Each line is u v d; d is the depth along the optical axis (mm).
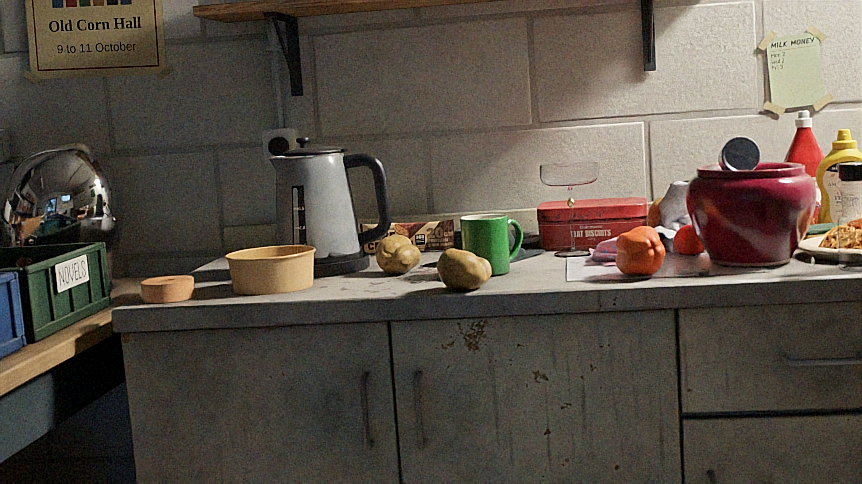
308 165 1895
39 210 2023
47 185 2027
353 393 1713
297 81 2246
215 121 2289
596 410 1670
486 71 2207
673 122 2178
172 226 2334
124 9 2276
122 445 2418
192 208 2323
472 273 1638
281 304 1681
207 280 1951
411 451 1715
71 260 1821
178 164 2313
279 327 1712
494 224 1763
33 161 2069
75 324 1831
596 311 1627
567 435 1681
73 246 1963
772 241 1651
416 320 1685
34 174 2043
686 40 2153
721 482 1663
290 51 2239
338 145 2266
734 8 2134
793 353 1622
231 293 1792
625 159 2199
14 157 2354
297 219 1900
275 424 1736
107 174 2086
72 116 2326
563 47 2184
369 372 1705
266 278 1748
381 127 2249
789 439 1641
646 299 1612
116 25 2283
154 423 1760
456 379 1690
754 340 1626
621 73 2177
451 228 2105
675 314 1655
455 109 2225
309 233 1897
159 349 1742
